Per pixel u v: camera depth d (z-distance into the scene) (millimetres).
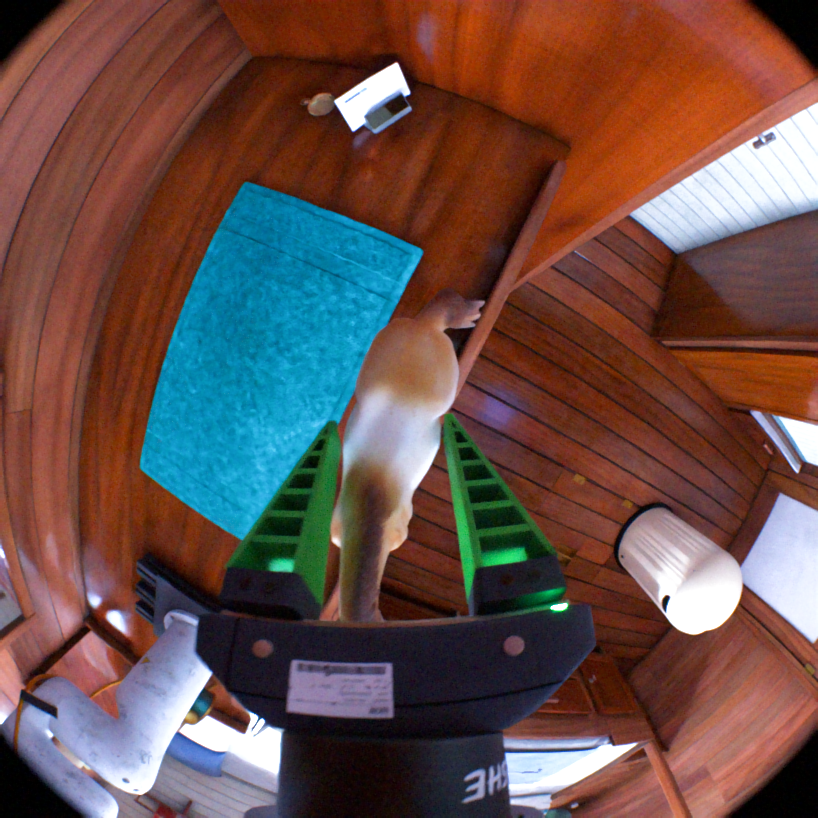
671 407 1192
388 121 311
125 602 432
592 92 205
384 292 339
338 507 165
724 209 670
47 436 310
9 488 235
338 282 339
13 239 153
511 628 75
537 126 303
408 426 161
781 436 889
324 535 130
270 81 307
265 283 342
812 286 372
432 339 171
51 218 195
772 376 614
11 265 166
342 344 348
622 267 1132
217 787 701
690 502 1243
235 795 704
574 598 1326
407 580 1336
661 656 1261
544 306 1171
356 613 127
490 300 311
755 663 628
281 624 79
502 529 107
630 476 1239
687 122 162
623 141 246
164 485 381
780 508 999
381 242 332
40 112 91
